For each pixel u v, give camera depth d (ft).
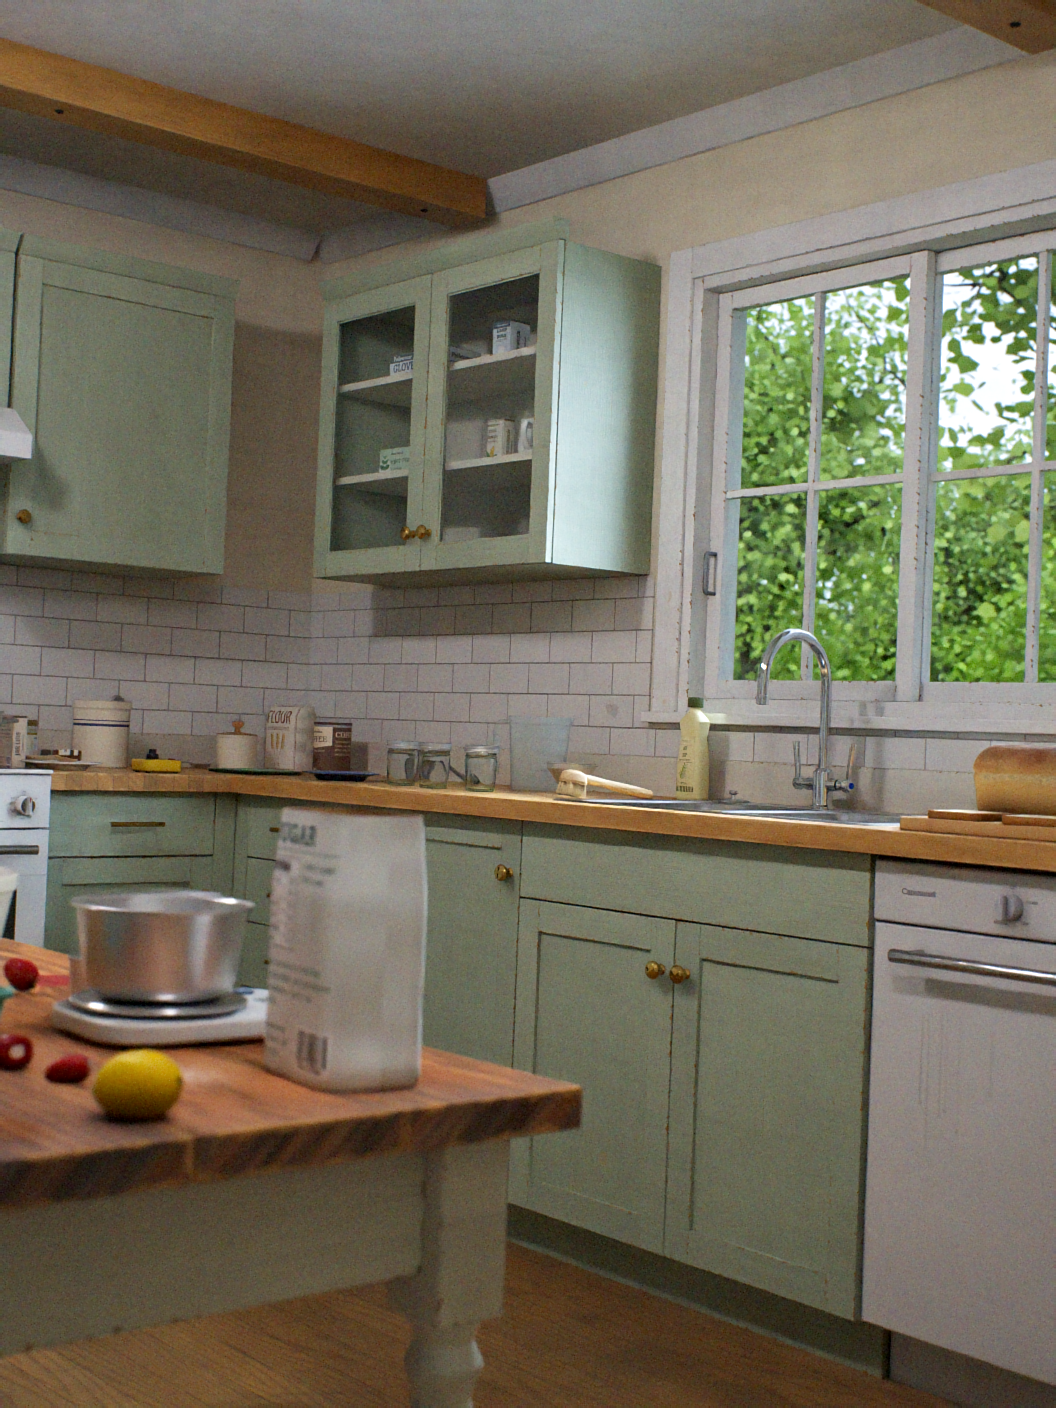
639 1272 11.364
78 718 15.301
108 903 5.591
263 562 17.102
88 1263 4.188
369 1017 4.696
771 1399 9.551
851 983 9.890
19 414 14.399
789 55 12.321
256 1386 9.435
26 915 13.332
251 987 14.477
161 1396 9.242
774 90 12.924
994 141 11.727
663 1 11.505
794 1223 10.152
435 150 14.645
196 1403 9.167
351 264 17.196
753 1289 10.648
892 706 12.145
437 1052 5.317
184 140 13.613
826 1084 10.023
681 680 13.647
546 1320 10.690
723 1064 10.609
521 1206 11.863
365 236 16.818
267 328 17.105
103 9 12.007
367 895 4.689
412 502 14.531
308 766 16.563
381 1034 4.714
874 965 9.793
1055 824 9.017
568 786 12.551
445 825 12.647
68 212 15.794
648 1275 11.303
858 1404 9.530
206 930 5.258
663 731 13.740
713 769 13.277
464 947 12.469
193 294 15.393
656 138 13.876
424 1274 4.801
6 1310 4.060
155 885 14.288
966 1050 9.321
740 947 10.515
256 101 13.663
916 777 11.898
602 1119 11.360
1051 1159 8.918
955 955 9.398
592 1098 11.437
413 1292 4.833
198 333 15.457
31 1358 9.711
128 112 13.195
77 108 12.993
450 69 12.839
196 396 15.451
